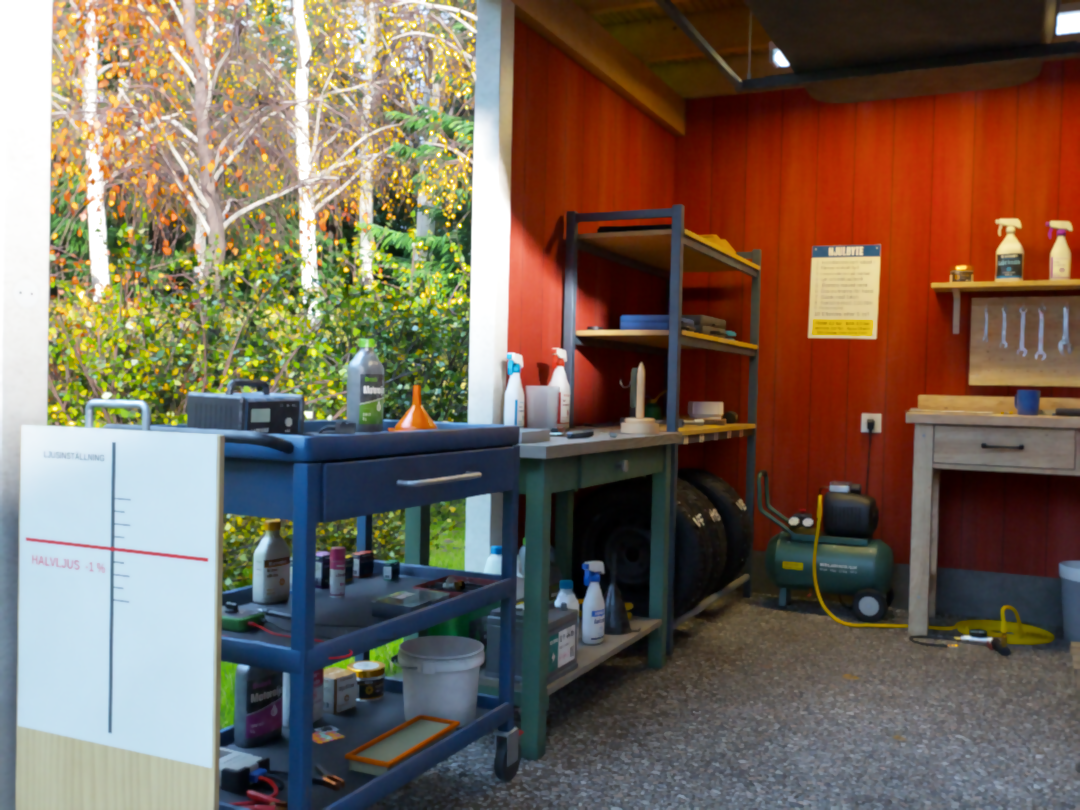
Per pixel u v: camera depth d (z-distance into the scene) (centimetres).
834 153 456.1
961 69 288.4
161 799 154.5
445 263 1591.3
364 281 2349.8
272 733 216.7
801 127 462.3
